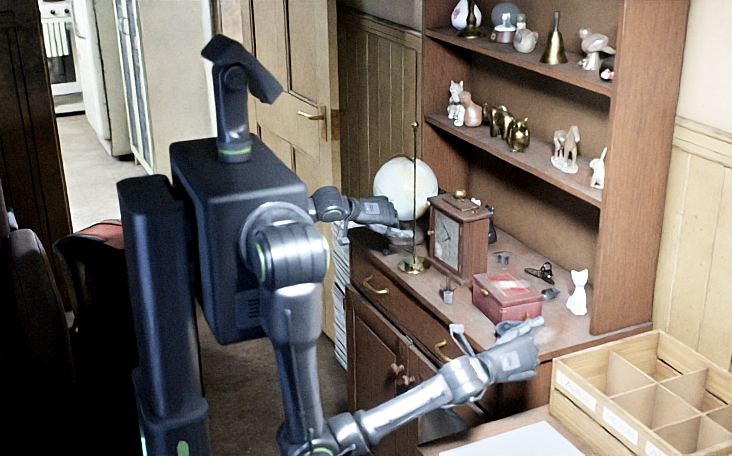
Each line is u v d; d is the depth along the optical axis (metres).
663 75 1.920
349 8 3.491
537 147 2.372
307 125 3.580
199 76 5.329
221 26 5.175
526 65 2.167
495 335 2.126
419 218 2.817
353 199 2.325
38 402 3.035
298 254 1.445
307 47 3.460
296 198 1.556
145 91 5.227
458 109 2.634
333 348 3.753
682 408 1.833
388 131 3.362
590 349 2.001
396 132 3.301
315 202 2.282
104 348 3.792
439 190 2.743
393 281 2.501
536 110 2.440
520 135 2.323
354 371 2.861
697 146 1.942
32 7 3.624
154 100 5.266
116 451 3.132
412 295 2.403
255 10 3.867
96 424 3.284
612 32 2.105
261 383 3.515
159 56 5.189
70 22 6.889
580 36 2.055
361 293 2.824
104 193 5.553
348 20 3.500
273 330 1.501
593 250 2.320
